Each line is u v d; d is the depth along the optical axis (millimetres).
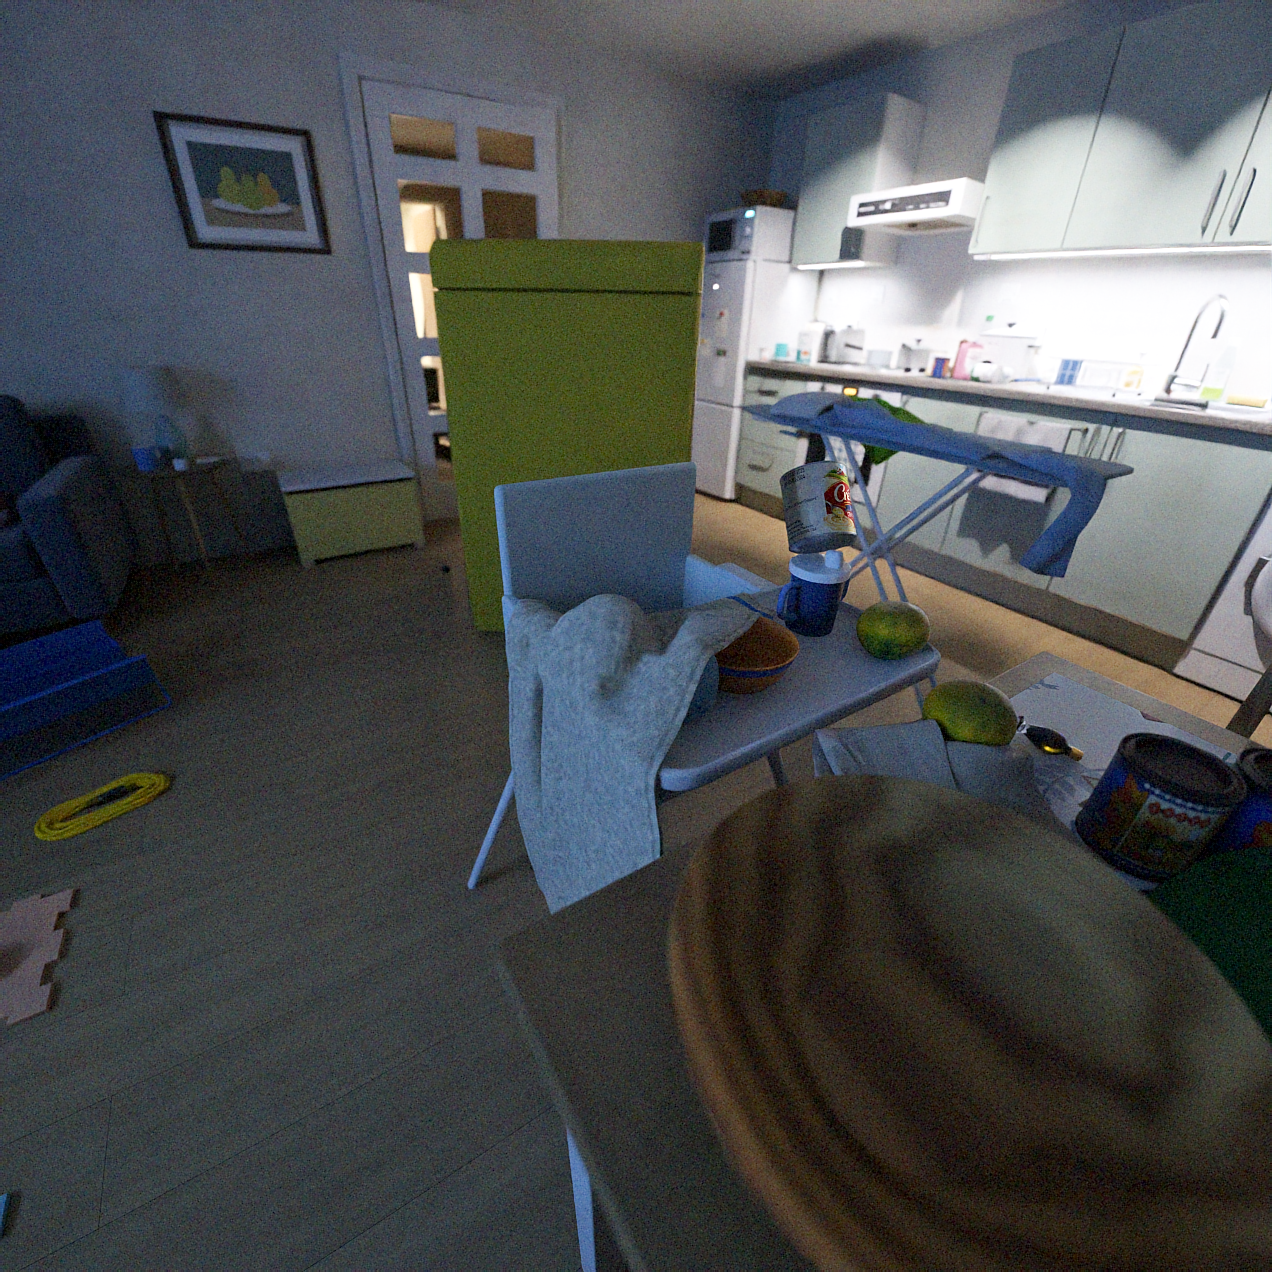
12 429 2039
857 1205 235
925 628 631
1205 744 559
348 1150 827
